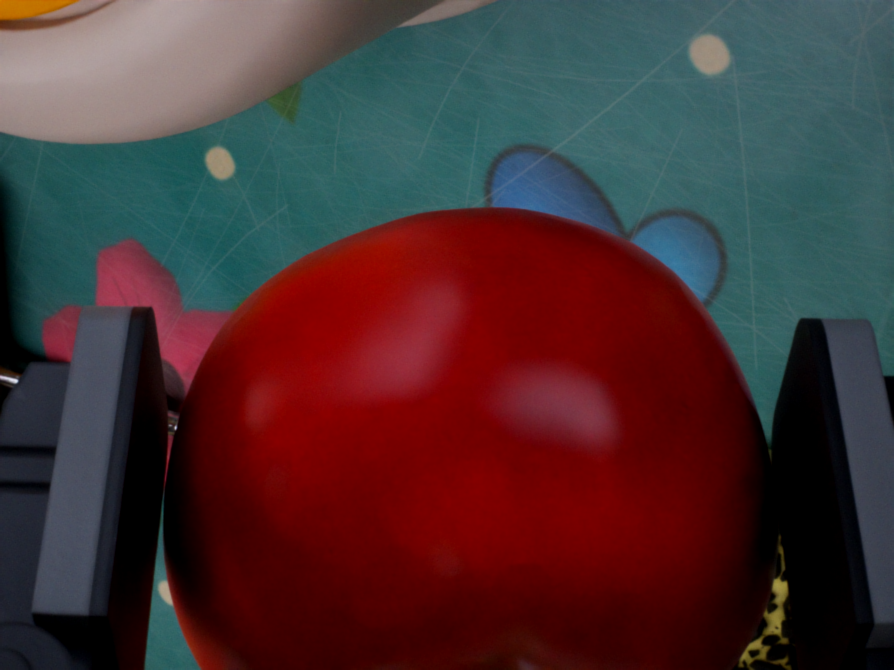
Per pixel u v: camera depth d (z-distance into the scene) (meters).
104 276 0.461
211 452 0.169
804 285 0.371
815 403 0.167
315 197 0.419
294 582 0.163
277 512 0.163
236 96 0.257
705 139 0.367
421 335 0.164
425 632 0.162
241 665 0.170
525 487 0.159
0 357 0.492
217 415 0.170
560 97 0.379
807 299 0.372
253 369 0.169
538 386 0.161
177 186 0.437
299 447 0.163
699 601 0.166
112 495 0.155
